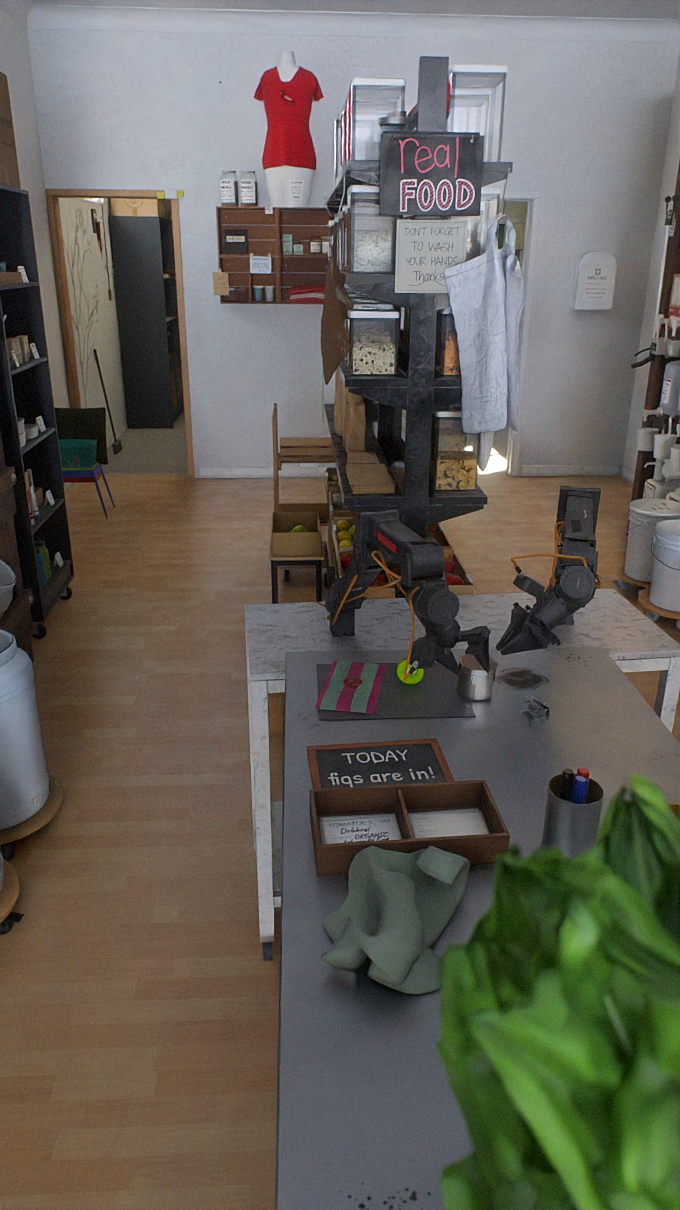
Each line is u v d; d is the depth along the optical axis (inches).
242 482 267.44
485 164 89.86
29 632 144.37
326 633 81.62
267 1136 69.04
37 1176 65.94
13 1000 81.41
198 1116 70.60
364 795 50.29
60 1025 78.81
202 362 258.76
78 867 99.08
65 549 173.38
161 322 333.61
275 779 115.99
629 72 235.47
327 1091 34.07
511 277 90.36
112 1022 79.15
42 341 157.91
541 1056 12.46
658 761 56.58
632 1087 12.44
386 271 106.45
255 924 90.84
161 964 85.64
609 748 58.03
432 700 63.89
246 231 243.33
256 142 237.10
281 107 224.61
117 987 82.93
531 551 206.74
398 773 54.58
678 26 230.54
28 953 86.87
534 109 237.66
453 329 97.93
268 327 255.92
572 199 246.95
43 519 155.77
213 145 236.82
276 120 226.21
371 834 48.55
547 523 228.61
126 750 122.50
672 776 54.95
